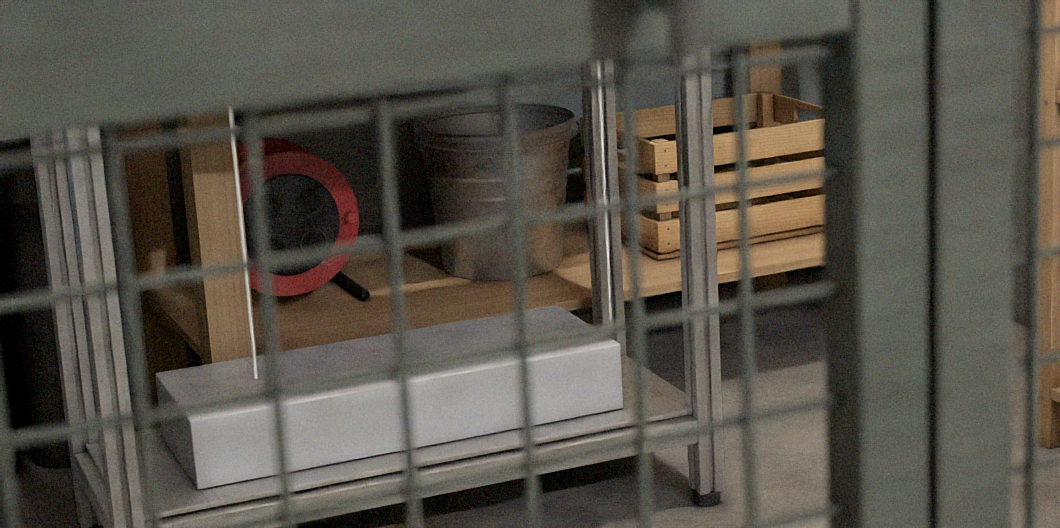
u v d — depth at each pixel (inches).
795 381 134.93
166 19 26.51
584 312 153.46
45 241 109.90
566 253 137.44
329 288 132.02
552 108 136.49
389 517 115.41
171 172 137.90
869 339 32.34
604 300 123.72
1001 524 34.38
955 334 33.05
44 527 116.81
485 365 110.38
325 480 105.61
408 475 29.87
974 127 32.28
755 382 135.18
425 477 107.03
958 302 32.93
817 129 136.66
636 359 31.07
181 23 26.60
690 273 110.72
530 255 131.54
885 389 32.70
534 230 131.10
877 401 32.69
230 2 26.82
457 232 29.47
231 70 27.03
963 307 32.99
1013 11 32.10
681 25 27.86
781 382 134.88
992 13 31.93
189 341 123.20
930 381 33.33
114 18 26.22
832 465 33.73
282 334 122.38
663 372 138.32
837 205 32.25
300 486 105.11
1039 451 119.93
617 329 30.97
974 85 32.09
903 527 33.50
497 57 28.61
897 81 31.46
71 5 25.95
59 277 110.28
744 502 114.69
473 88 145.91
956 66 31.87
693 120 108.29
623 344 124.94
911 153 31.88
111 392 99.47
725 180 134.51
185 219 139.06
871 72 31.22
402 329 29.29
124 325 138.92
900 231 32.13
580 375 112.33
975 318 33.15
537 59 28.88
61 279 110.34
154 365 135.53
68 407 112.14
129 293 27.46
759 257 133.69
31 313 123.71
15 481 124.48
